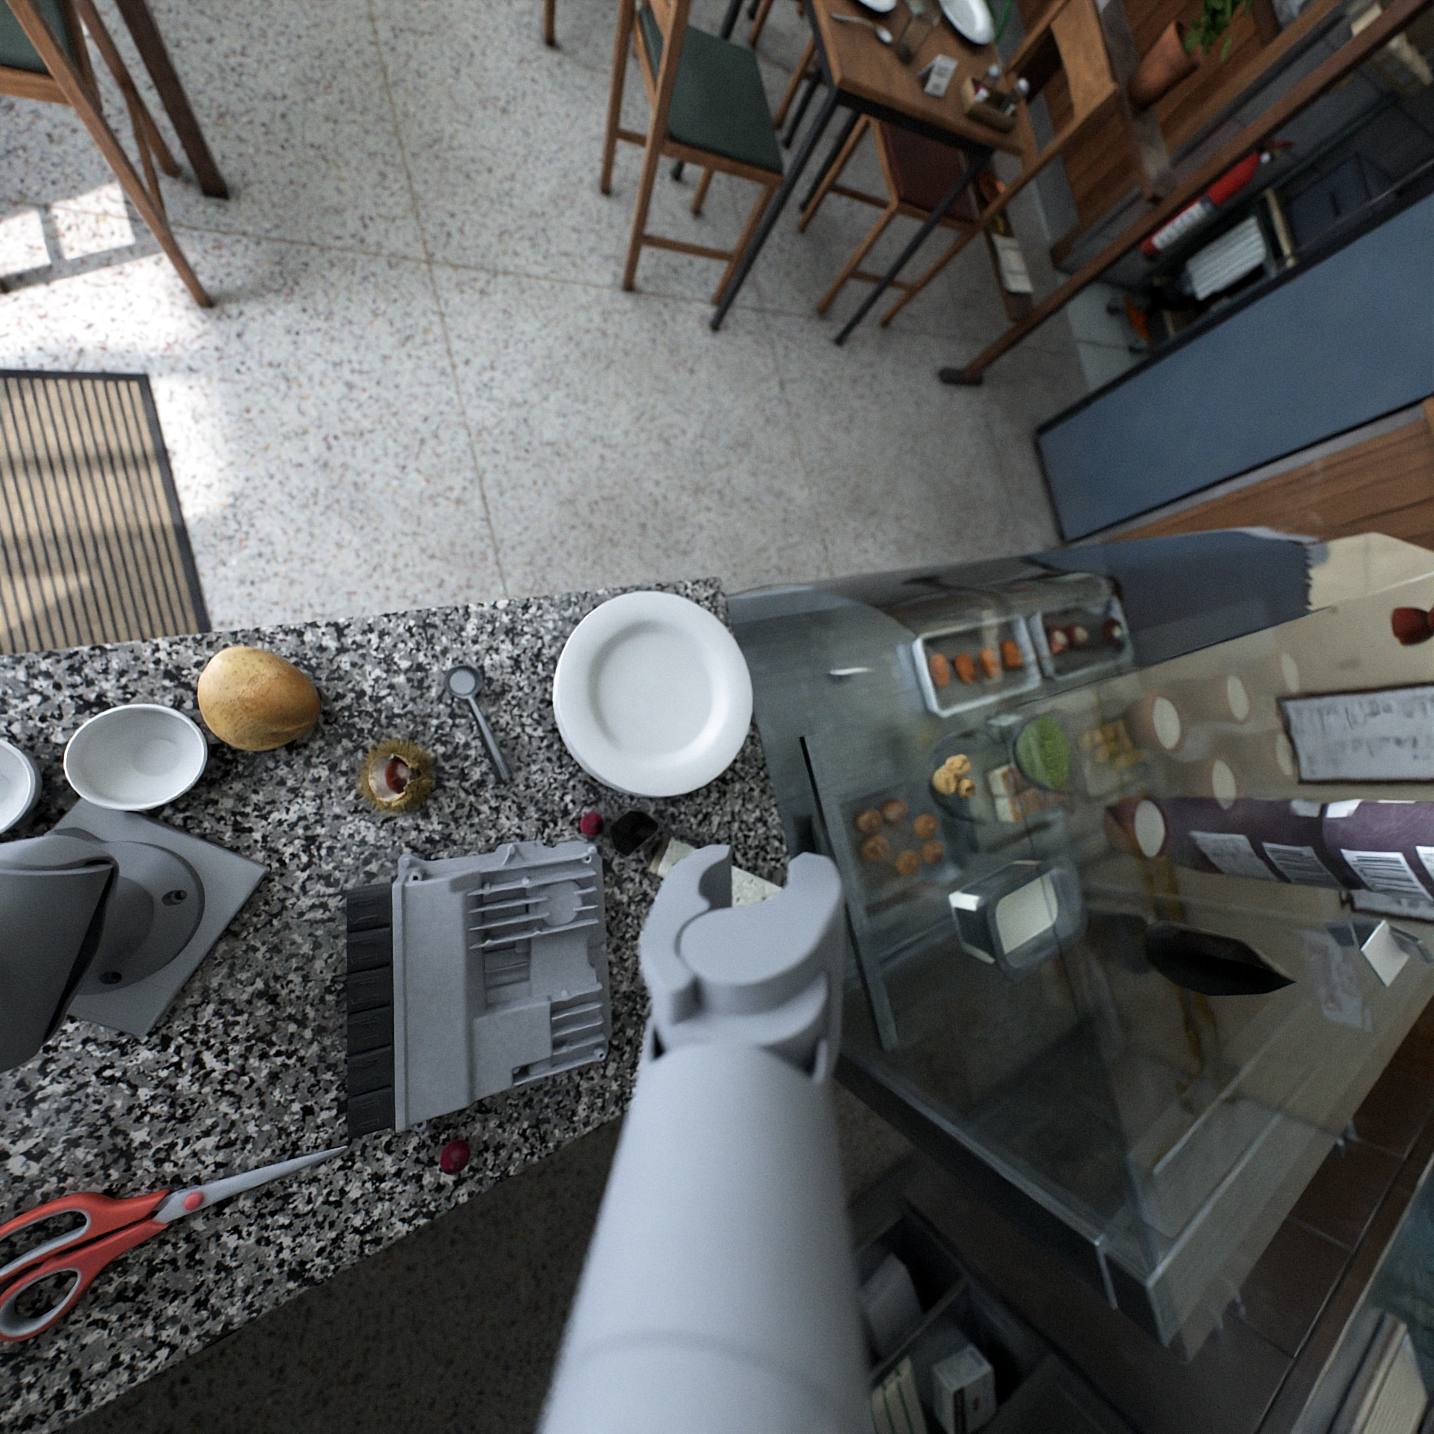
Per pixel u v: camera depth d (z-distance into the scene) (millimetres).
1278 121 1442
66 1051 364
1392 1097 1470
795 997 175
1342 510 1680
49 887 277
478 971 447
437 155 1549
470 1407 1178
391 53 1535
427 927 425
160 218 1047
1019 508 2460
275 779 431
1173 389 2067
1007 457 2477
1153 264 3051
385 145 1491
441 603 1384
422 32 1583
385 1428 1115
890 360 2236
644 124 1876
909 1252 1513
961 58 1379
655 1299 98
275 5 1422
